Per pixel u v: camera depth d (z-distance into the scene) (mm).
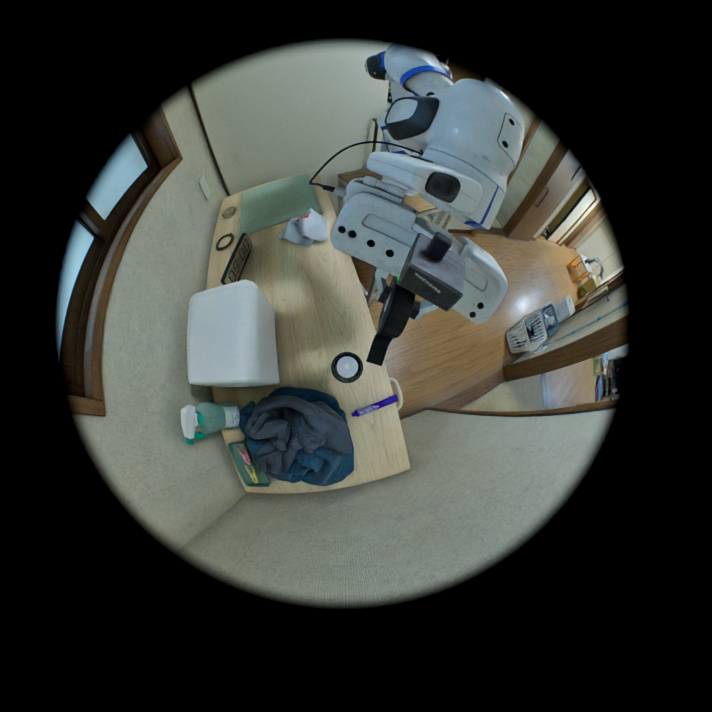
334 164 839
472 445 419
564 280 1729
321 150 727
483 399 1247
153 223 271
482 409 1222
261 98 307
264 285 589
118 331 172
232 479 382
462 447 442
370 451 455
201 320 357
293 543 168
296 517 277
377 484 412
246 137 505
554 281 1677
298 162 771
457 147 88
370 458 449
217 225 682
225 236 656
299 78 246
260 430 364
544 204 1000
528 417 343
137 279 239
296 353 532
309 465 359
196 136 321
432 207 691
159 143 159
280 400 412
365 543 162
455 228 1652
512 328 1310
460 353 1361
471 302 193
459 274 124
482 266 156
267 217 675
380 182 166
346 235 205
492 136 58
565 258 1964
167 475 164
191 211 472
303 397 465
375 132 613
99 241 117
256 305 395
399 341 1386
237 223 677
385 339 303
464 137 77
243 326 359
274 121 471
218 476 331
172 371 339
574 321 860
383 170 113
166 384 301
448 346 1377
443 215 791
